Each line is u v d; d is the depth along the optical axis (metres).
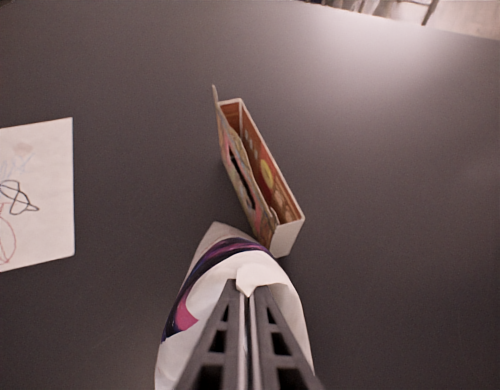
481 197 0.434
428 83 0.573
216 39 0.643
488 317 0.345
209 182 0.442
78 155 0.466
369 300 0.354
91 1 0.723
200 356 0.055
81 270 0.369
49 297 0.351
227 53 0.616
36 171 0.448
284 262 0.378
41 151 0.469
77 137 0.487
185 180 0.444
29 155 0.464
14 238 0.389
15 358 0.317
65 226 0.400
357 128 0.506
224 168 0.456
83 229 0.399
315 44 0.638
